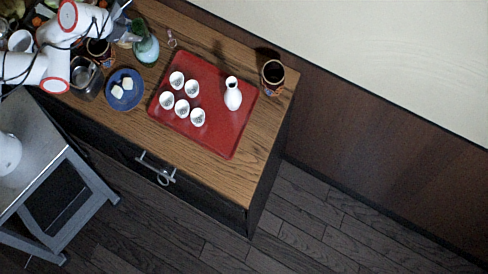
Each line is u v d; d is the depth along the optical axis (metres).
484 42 1.073
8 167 1.587
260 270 2.204
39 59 1.193
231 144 1.512
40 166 1.614
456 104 1.307
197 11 1.635
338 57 1.419
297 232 2.262
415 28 1.151
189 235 2.268
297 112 1.870
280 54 1.580
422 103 1.386
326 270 2.198
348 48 1.357
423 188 1.834
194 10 1.641
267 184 1.955
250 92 1.576
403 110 1.468
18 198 1.581
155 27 1.682
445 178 1.679
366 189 2.143
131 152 1.802
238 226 2.172
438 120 1.413
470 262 2.196
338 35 1.332
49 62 1.200
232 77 1.446
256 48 1.630
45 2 1.713
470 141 1.415
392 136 1.633
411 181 1.839
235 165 1.493
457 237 2.047
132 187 2.359
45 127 1.665
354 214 2.287
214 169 1.490
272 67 1.555
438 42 1.149
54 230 2.029
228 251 2.238
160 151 1.516
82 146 2.442
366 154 1.853
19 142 1.634
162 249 2.248
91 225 2.296
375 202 2.214
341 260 2.212
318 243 2.242
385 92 1.439
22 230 2.294
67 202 2.009
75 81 1.585
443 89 1.284
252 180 1.475
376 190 2.092
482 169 1.506
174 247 2.250
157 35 1.670
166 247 2.251
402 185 1.911
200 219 2.295
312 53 1.475
